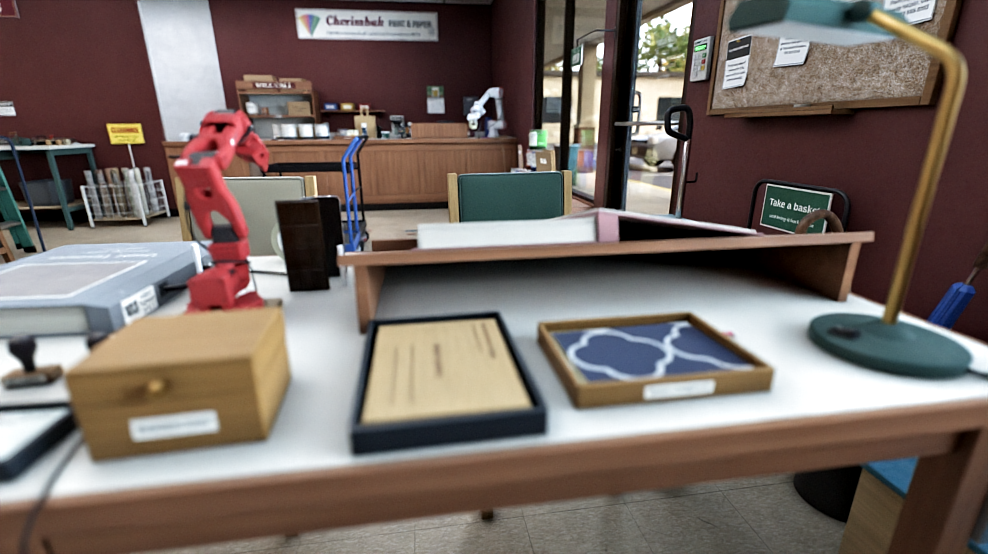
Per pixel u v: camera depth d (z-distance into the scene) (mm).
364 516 494
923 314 1261
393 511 498
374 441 427
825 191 1440
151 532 461
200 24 7080
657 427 469
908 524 671
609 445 446
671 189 2492
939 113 539
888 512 943
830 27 599
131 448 426
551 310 771
